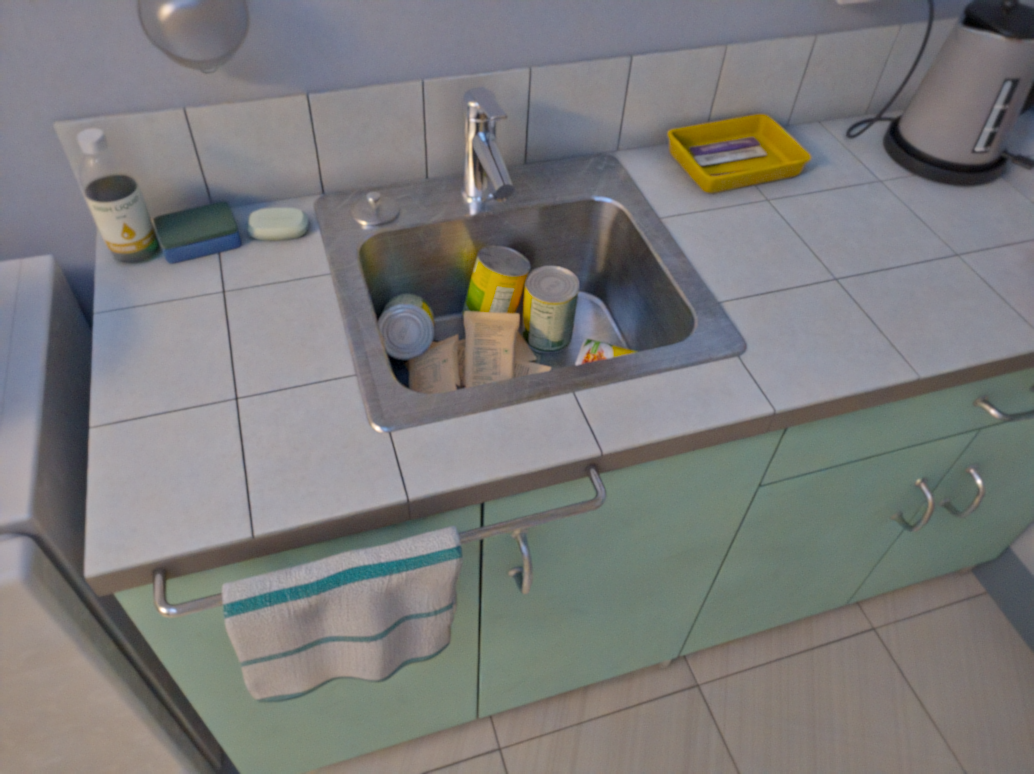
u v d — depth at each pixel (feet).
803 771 4.804
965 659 5.314
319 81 3.373
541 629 3.931
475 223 3.687
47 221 3.453
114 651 3.114
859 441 3.502
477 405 2.900
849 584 4.884
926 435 3.669
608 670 4.673
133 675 3.290
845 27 3.997
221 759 4.710
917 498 4.200
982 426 3.788
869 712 5.056
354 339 3.094
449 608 2.875
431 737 4.842
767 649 5.302
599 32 3.605
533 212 3.746
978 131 3.819
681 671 5.179
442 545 2.577
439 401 2.912
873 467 3.746
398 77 3.468
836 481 3.733
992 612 5.550
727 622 4.703
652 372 3.051
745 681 5.153
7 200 3.333
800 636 5.372
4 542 2.527
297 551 2.779
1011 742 4.969
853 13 3.951
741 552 4.001
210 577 2.731
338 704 3.836
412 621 2.853
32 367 2.990
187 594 2.763
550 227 3.836
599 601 3.900
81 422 3.306
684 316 3.365
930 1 3.583
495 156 3.379
